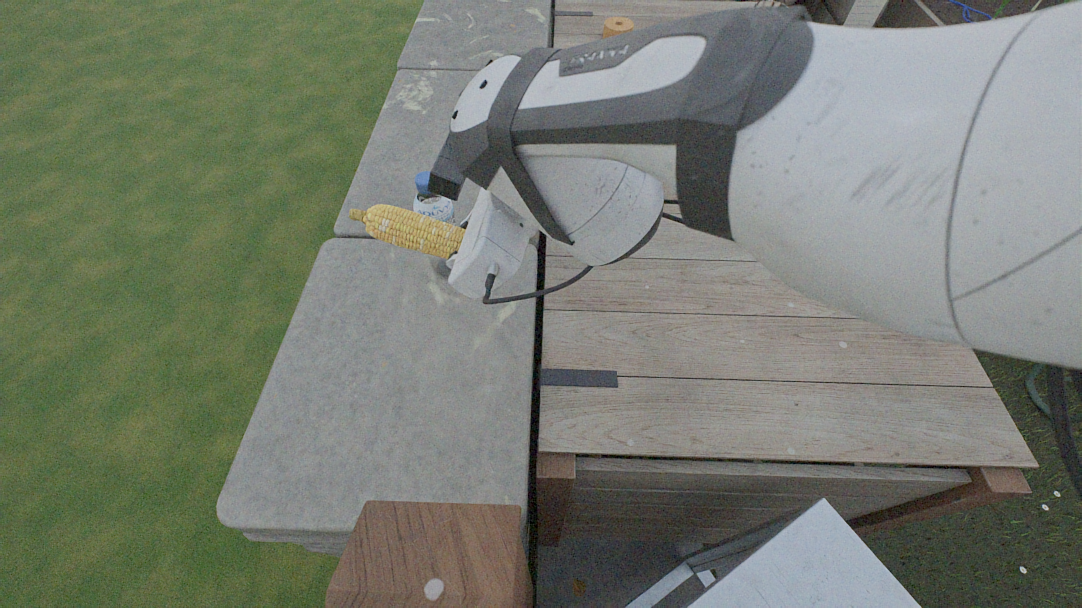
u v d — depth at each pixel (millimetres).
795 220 164
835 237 157
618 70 207
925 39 147
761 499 842
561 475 678
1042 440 1549
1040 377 1684
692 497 844
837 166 149
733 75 161
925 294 144
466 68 1255
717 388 749
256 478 633
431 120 1114
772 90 157
